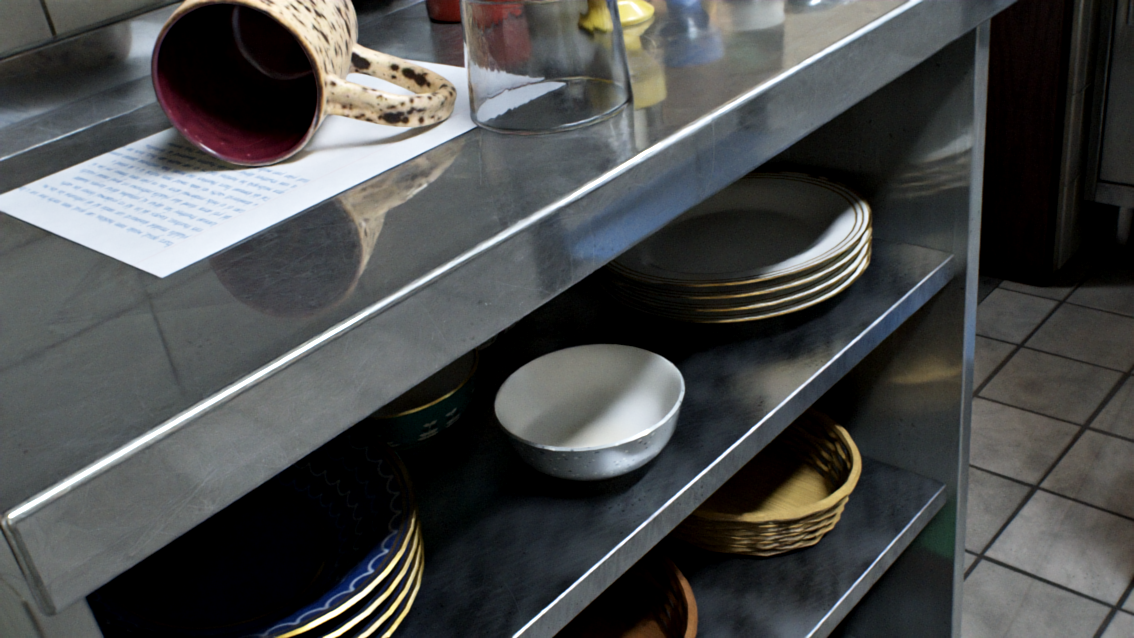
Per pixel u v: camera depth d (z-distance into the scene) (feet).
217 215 1.639
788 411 2.327
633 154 1.622
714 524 2.873
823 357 2.429
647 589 2.786
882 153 2.749
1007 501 4.786
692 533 2.941
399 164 1.721
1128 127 5.849
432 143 1.772
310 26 1.721
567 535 2.047
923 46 2.145
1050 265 6.143
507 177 1.614
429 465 2.293
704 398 2.359
